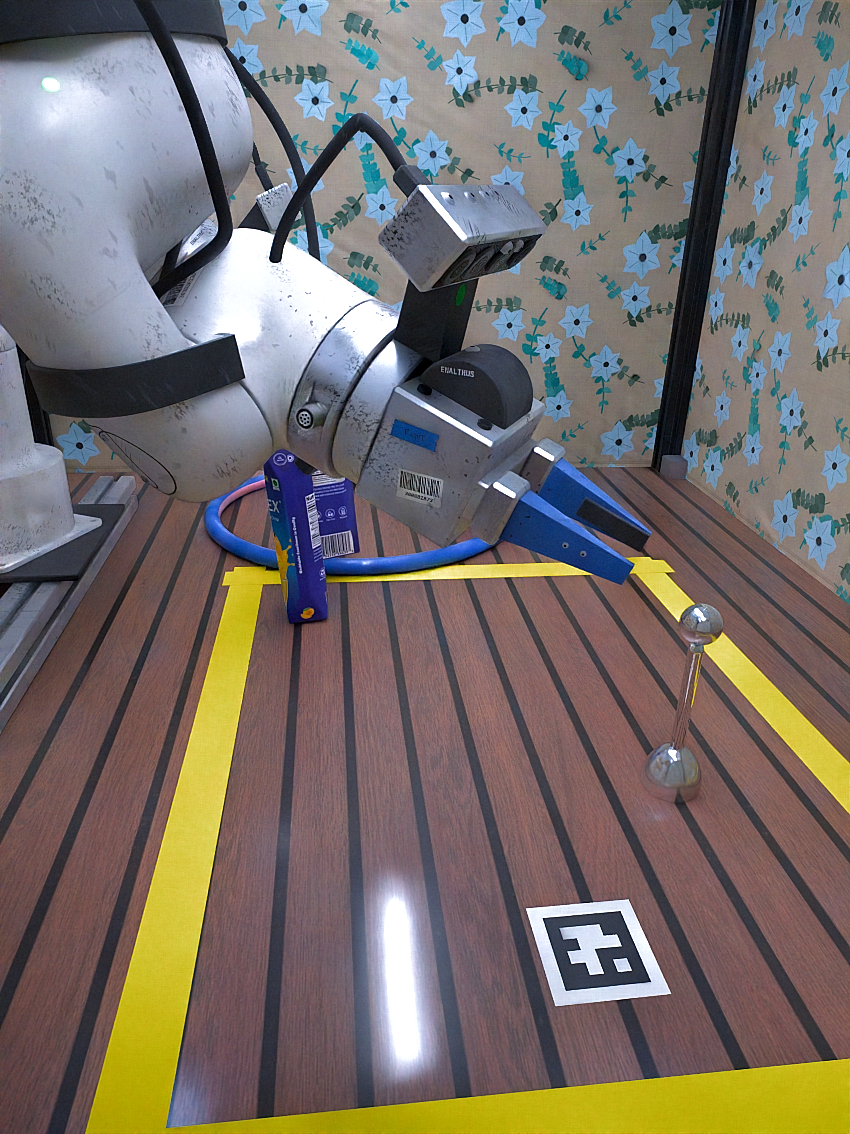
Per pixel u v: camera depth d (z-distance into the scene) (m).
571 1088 0.339
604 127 0.967
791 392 0.856
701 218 0.997
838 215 0.770
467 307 0.323
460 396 0.314
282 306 0.320
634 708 0.599
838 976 0.393
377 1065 0.346
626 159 0.985
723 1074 0.346
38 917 0.412
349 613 0.725
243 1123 0.323
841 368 0.772
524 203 0.327
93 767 0.521
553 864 0.455
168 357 0.285
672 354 1.086
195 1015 0.365
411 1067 0.346
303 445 0.334
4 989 0.374
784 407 0.870
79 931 0.405
